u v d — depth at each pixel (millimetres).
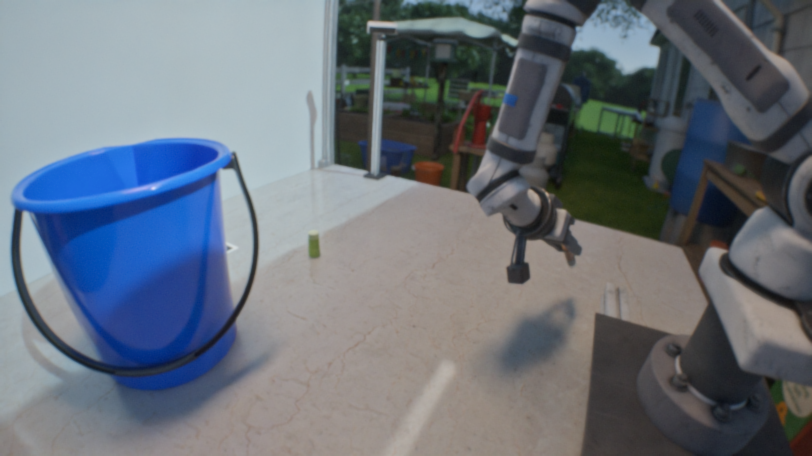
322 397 409
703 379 297
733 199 1358
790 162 210
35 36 413
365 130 5018
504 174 375
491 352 500
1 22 347
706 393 292
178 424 340
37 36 416
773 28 1610
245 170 1000
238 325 510
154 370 343
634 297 640
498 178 378
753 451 262
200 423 347
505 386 441
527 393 430
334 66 1179
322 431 365
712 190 2027
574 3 275
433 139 4403
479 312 586
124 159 448
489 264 734
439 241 816
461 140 2391
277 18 929
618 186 4208
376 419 387
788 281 218
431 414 398
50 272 550
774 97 201
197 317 384
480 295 632
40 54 434
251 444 336
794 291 216
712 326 295
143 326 333
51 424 286
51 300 481
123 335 326
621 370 403
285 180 1142
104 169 423
